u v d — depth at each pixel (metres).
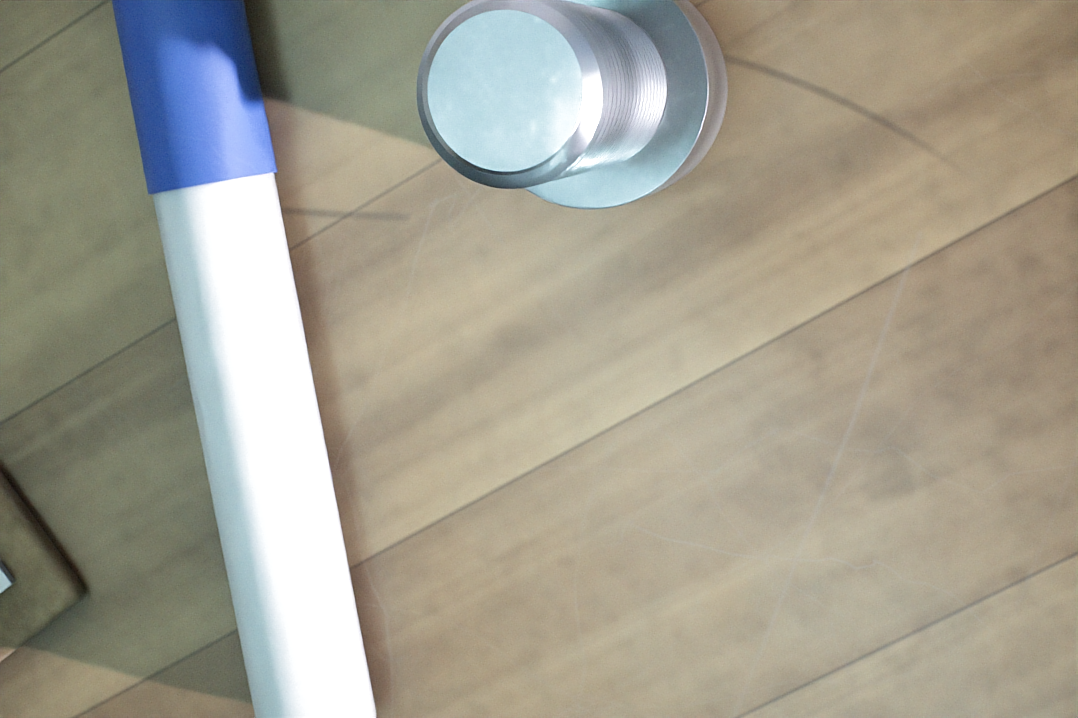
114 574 0.275
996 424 0.244
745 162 0.247
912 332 0.245
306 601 0.252
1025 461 0.244
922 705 0.251
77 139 0.268
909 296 0.245
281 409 0.251
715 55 0.237
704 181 0.249
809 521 0.252
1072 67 0.236
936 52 0.240
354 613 0.259
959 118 0.240
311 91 0.259
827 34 0.243
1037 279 0.241
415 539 0.264
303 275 0.263
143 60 0.246
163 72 0.244
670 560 0.256
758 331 0.250
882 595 0.251
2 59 0.269
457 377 0.260
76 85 0.267
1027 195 0.240
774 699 0.256
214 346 0.249
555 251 0.254
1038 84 0.238
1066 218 0.239
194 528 0.272
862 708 0.253
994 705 0.249
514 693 0.264
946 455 0.246
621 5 0.227
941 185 0.242
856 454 0.249
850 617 0.252
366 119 0.258
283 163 0.261
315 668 0.253
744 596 0.255
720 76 0.239
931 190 0.242
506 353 0.258
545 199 0.233
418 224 0.258
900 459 0.248
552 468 0.258
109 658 0.277
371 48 0.256
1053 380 0.242
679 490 0.255
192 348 0.251
